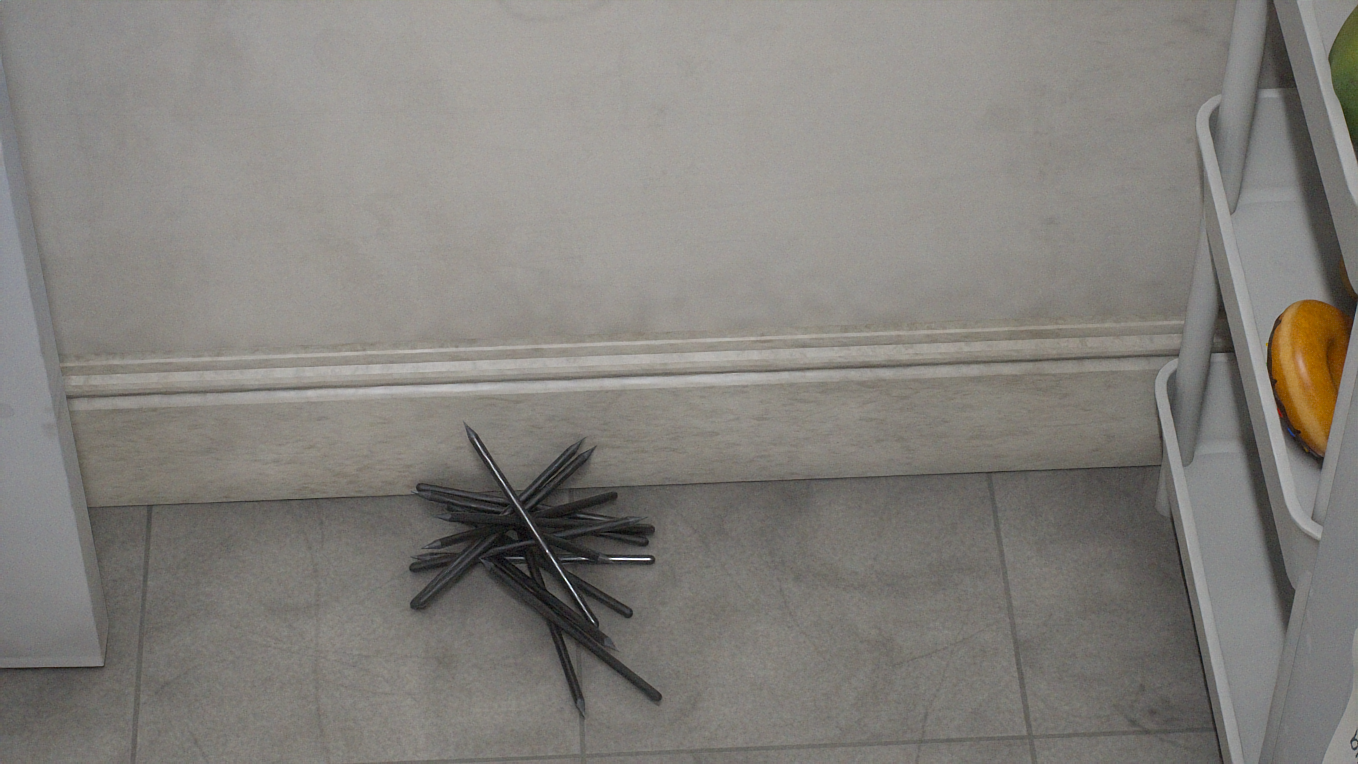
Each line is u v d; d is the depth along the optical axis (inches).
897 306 93.48
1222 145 86.10
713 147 88.72
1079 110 88.43
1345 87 71.30
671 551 95.75
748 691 92.33
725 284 92.50
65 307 91.83
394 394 94.09
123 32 84.79
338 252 90.84
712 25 85.63
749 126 88.24
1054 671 92.79
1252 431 95.28
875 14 85.64
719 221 90.72
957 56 86.83
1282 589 91.98
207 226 89.88
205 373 93.36
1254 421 82.22
